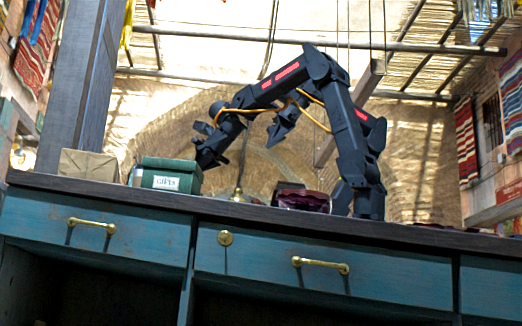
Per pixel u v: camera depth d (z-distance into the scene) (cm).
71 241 129.0
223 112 161.9
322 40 712.5
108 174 140.8
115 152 895.0
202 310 169.7
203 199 124.7
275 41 729.4
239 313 166.9
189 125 1279.7
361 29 884.4
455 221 740.5
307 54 142.6
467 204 724.8
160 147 1265.0
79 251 129.6
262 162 1543.3
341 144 127.1
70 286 181.7
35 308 161.4
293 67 147.0
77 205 132.2
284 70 149.2
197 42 942.5
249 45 917.6
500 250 106.7
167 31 771.8
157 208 128.8
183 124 1248.6
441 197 756.7
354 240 119.3
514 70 615.3
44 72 715.4
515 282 104.9
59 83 206.2
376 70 417.4
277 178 1516.9
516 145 592.3
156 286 175.7
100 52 224.3
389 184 809.2
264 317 164.9
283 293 116.1
